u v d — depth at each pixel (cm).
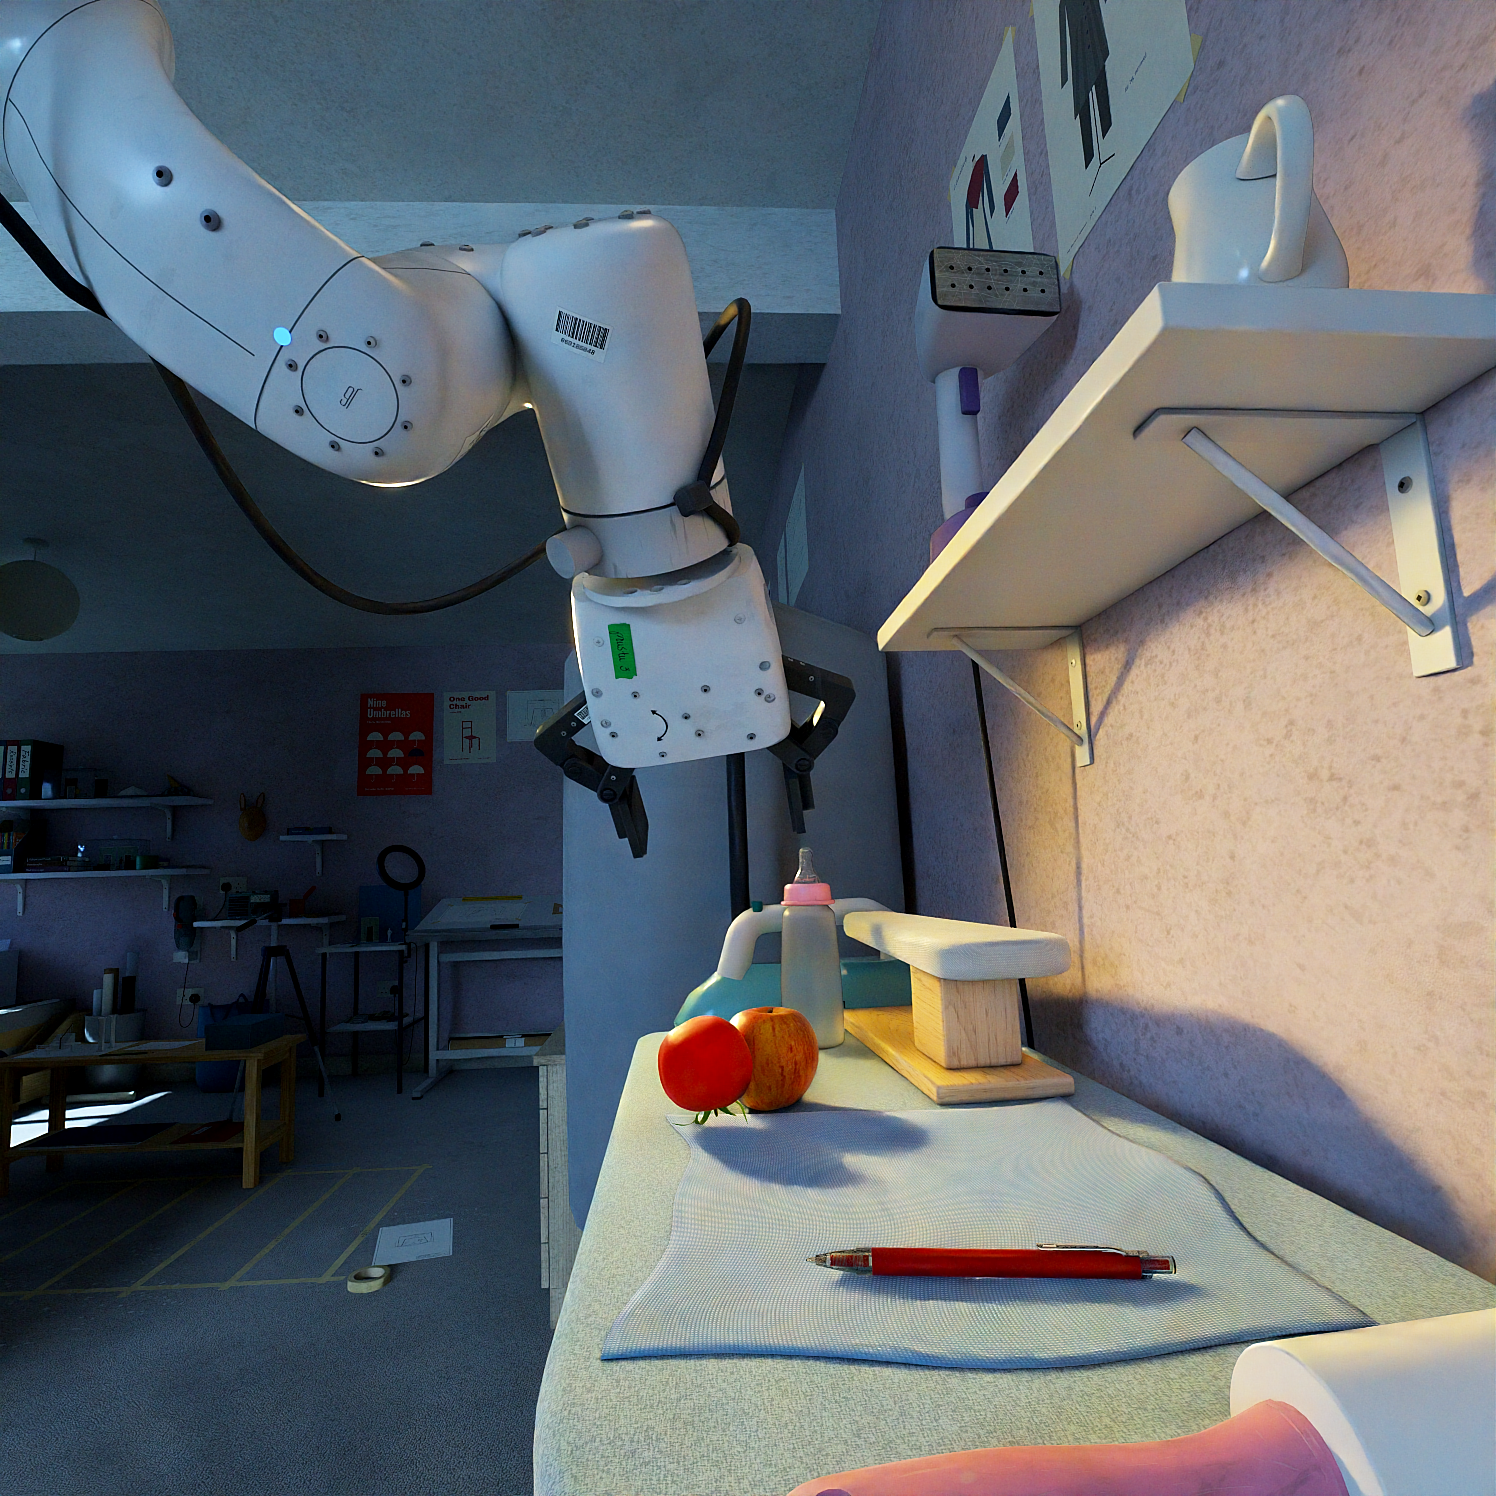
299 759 497.6
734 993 97.0
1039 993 86.2
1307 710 48.0
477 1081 450.1
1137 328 34.6
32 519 315.8
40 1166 326.9
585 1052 122.5
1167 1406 25.7
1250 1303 31.1
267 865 488.3
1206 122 55.1
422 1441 160.4
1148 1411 25.5
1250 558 52.5
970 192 99.1
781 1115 58.0
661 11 137.1
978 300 69.5
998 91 89.7
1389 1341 19.6
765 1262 36.4
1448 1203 39.3
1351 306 33.4
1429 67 38.4
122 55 26.6
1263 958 52.2
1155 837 64.1
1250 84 50.7
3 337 173.3
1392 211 40.9
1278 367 35.6
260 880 486.9
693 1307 32.7
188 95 147.7
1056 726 74.9
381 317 28.2
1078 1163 46.7
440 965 487.9
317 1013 479.5
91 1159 334.6
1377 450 42.5
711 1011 96.9
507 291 33.2
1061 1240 37.4
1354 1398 18.0
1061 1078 60.3
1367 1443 17.3
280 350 28.2
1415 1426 17.6
